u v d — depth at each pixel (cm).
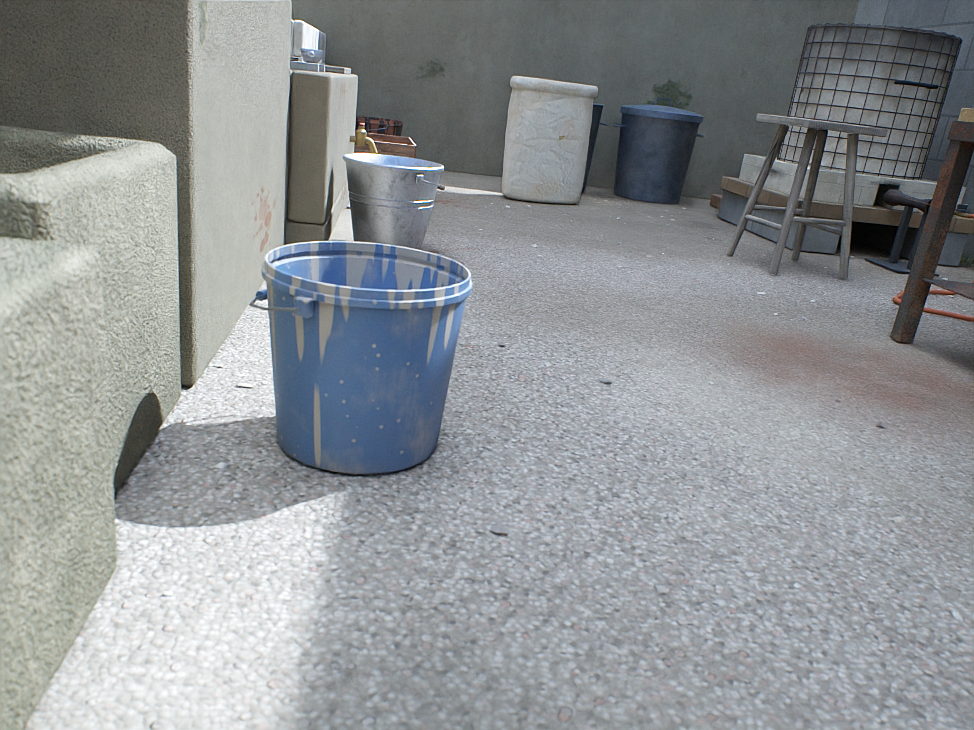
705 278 243.3
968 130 175.5
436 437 105.2
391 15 414.3
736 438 125.1
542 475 104.7
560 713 64.8
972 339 208.3
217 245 125.1
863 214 313.7
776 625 79.7
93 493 65.9
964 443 134.9
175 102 103.4
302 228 207.6
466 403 125.5
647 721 65.1
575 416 125.9
